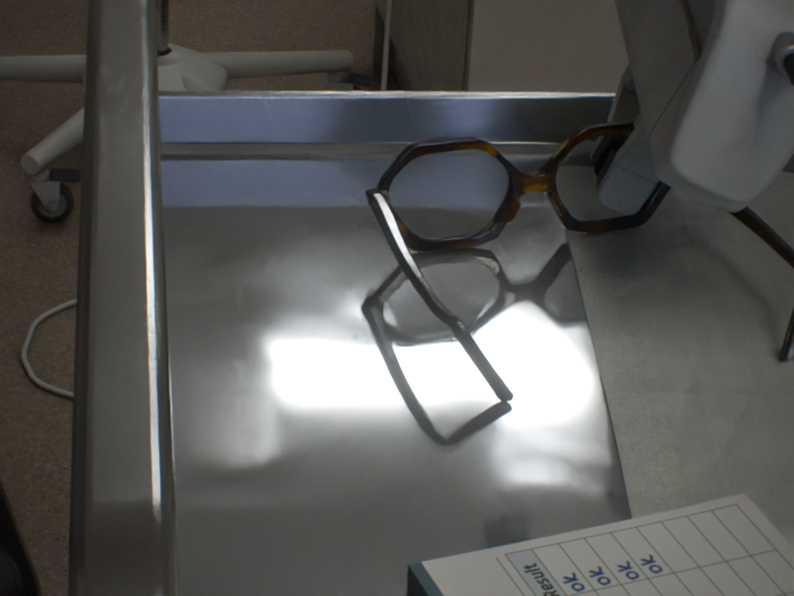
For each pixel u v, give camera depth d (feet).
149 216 2.056
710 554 2.075
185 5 10.192
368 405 2.354
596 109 2.960
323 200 2.807
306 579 2.061
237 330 2.488
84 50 9.623
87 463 1.667
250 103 2.896
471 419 2.340
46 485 6.496
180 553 2.087
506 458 2.273
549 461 2.272
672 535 2.102
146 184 2.118
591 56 7.577
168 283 2.581
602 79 7.628
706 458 2.288
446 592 2.007
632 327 2.539
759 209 2.837
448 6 7.812
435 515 2.170
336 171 2.889
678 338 2.521
